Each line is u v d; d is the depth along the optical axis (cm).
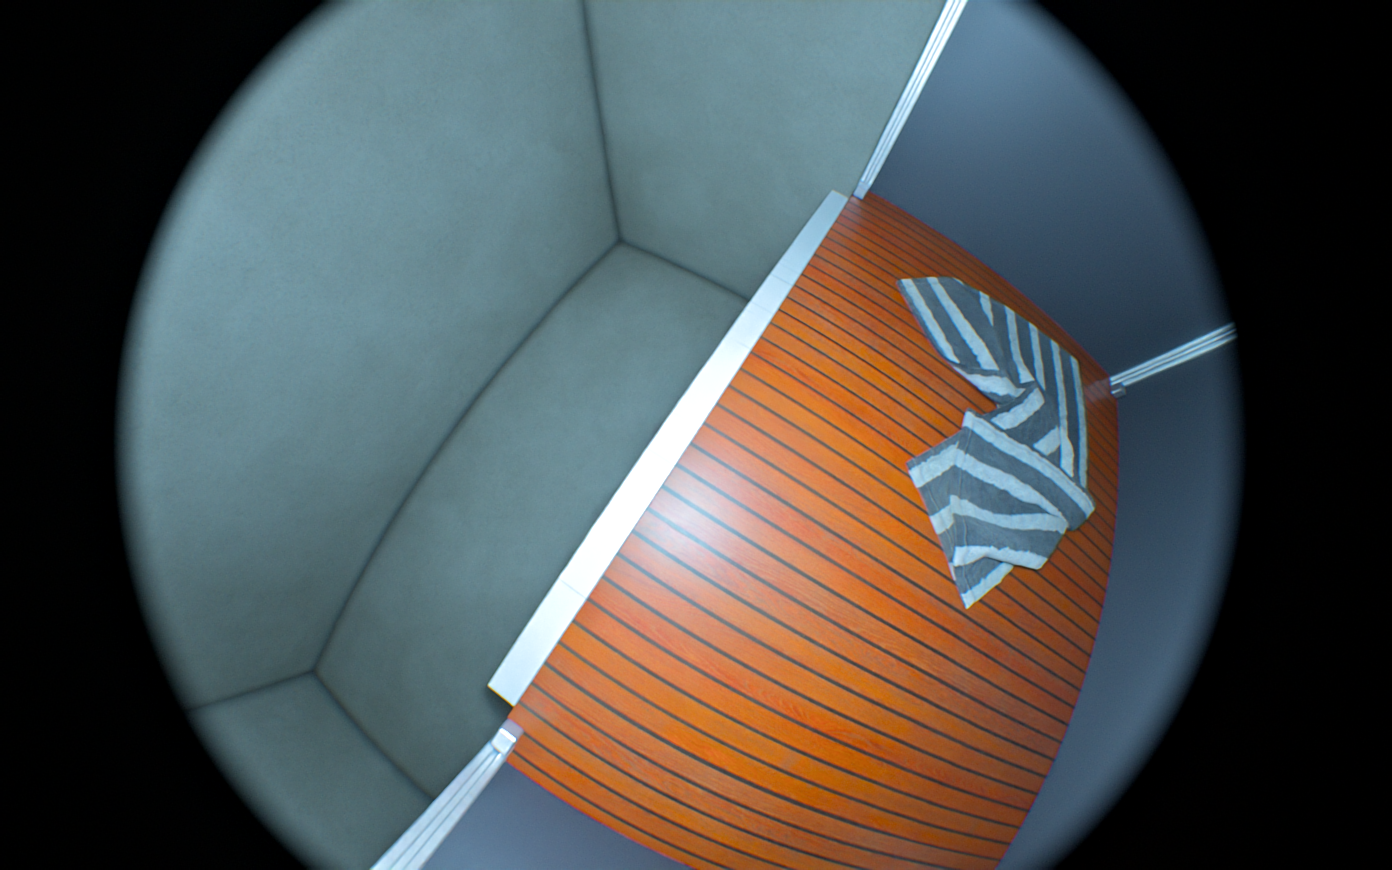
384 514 99.5
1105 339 30.8
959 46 18.4
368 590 96.7
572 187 99.5
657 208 115.5
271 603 62.1
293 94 24.4
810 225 37.3
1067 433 29.7
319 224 42.4
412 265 67.8
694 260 132.1
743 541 26.0
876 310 33.3
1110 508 27.3
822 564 25.6
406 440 96.0
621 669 22.9
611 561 26.9
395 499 102.1
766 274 117.4
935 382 31.0
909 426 29.4
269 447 52.2
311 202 38.6
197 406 33.7
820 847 18.0
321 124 31.6
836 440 28.7
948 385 30.9
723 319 132.8
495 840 12.9
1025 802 17.5
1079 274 28.2
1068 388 31.7
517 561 103.7
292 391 53.4
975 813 17.8
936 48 19.3
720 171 88.0
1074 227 24.7
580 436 116.9
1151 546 20.6
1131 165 15.1
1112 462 29.2
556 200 97.5
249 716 50.1
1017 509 26.0
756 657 23.4
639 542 25.8
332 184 40.2
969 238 36.4
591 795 19.5
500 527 106.7
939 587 25.0
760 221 97.7
